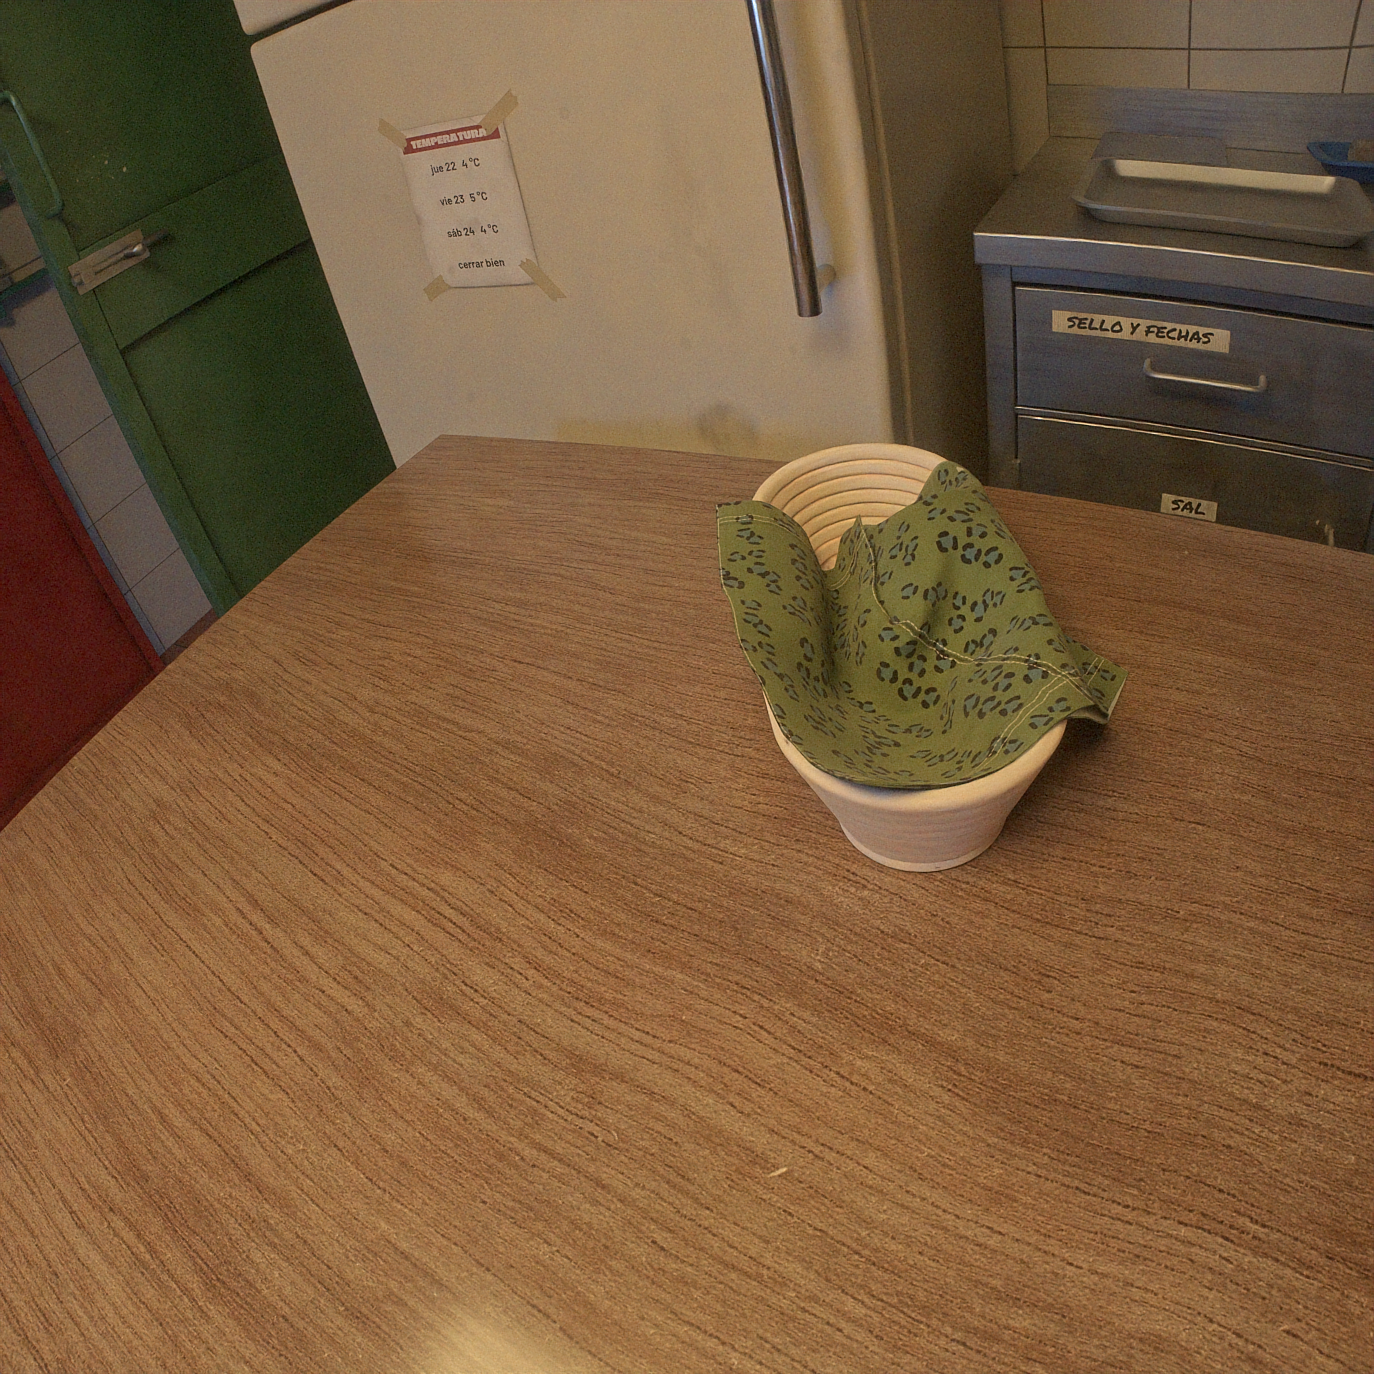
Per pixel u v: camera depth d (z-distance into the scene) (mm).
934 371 965
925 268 885
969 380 1108
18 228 1643
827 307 808
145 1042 449
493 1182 368
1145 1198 306
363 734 609
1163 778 455
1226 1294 270
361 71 836
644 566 690
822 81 663
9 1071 444
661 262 855
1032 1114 345
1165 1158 316
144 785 617
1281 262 699
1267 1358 252
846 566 600
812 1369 288
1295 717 462
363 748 599
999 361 946
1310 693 471
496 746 575
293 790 581
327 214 996
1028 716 408
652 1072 396
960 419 1095
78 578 1912
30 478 1748
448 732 594
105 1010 469
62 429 1881
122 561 2109
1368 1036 325
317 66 852
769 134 663
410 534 801
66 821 605
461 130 841
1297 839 406
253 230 1135
